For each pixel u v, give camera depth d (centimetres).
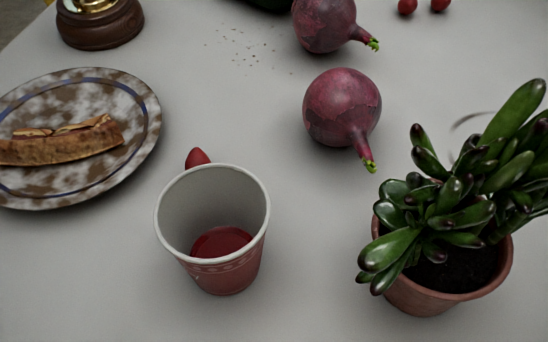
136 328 32.0
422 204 22.8
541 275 34.1
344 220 37.3
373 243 22.1
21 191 38.1
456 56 50.1
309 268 34.7
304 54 50.6
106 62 50.2
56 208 38.4
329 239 36.2
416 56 50.2
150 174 40.5
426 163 21.6
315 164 41.0
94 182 38.7
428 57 50.1
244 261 28.4
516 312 32.4
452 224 19.2
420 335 31.5
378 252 21.7
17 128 43.4
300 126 43.9
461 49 50.8
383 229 29.7
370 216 37.5
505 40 51.7
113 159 41.1
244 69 49.2
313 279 34.1
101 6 50.1
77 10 49.5
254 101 46.1
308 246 35.9
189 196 31.7
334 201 38.5
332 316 32.4
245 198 32.2
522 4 56.1
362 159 36.5
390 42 51.8
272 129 43.7
